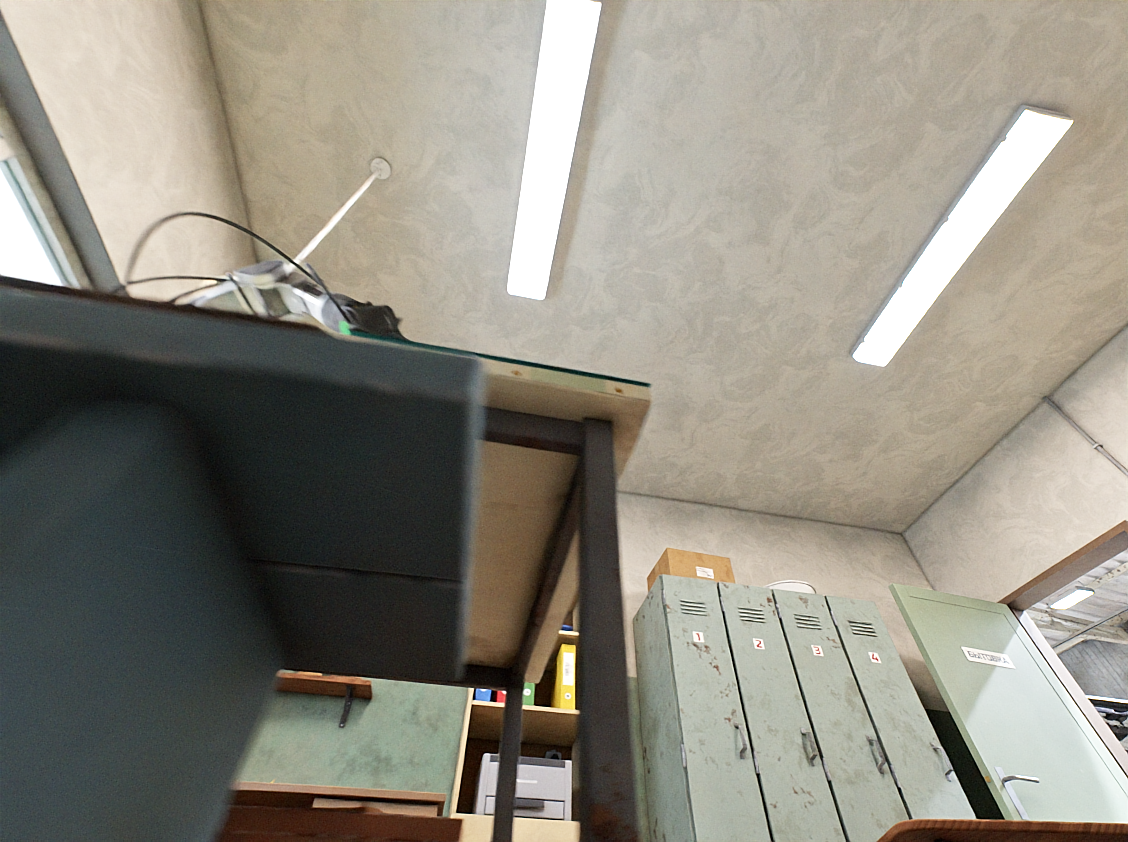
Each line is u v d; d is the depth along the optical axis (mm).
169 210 2051
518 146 2371
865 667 2677
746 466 3731
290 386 199
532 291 2750
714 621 2693
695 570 3021
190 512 222
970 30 2081
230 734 285
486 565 835
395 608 308
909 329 2862
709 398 3326
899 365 3132
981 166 2375
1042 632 10854
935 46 2112
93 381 199
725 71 2169
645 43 2111
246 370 195
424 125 2320
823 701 2499
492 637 997
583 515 523
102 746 192
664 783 2338
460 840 746
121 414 198
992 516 3494
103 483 175
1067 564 3021
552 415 623
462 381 207
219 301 877
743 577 3586
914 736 2468
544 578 805
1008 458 3450
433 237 2659
